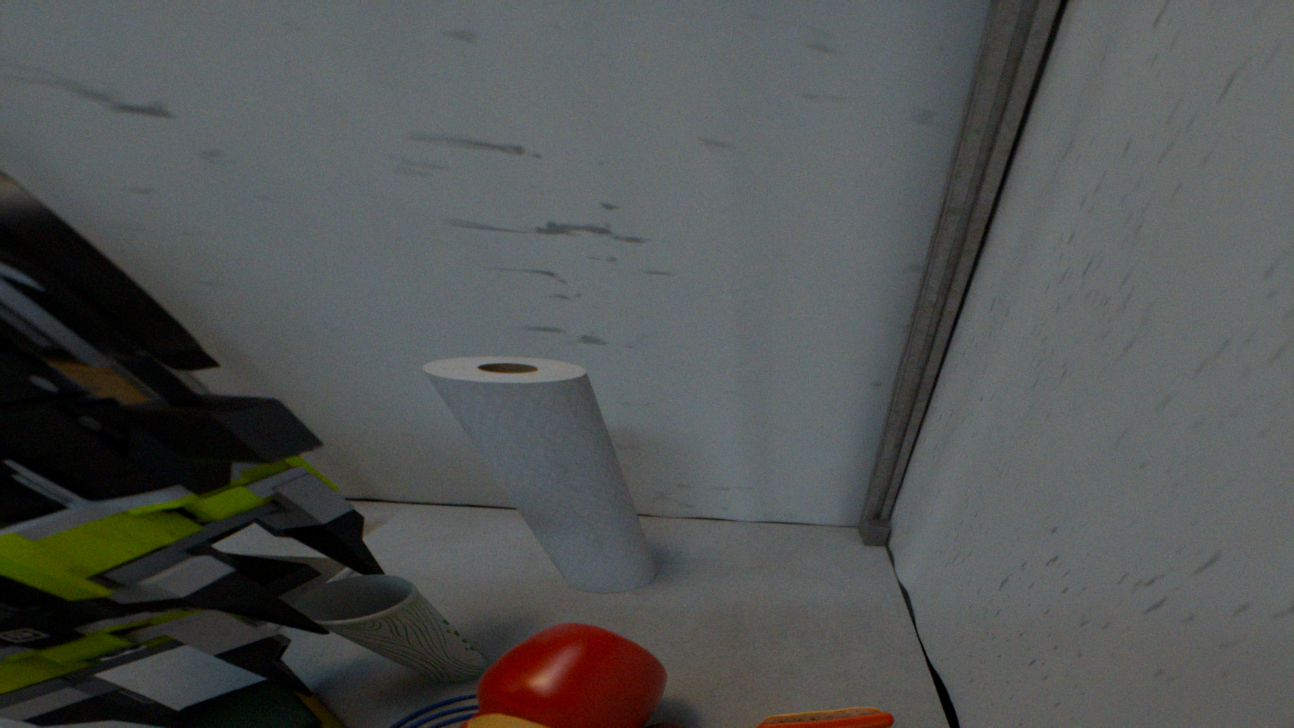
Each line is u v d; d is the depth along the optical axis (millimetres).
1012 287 292
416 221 340
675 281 377
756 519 622
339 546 276
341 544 274
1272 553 136
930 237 355
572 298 386
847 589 514
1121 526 203
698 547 559
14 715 238
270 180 319
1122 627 197
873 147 309
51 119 292
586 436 328
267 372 437
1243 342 150
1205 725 159
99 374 775
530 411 293
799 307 395
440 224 342
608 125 299
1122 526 202
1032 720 256
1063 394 237
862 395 467
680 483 566
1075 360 229
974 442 349
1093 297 220
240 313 392
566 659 223
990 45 256
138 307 166
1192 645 160
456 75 280
